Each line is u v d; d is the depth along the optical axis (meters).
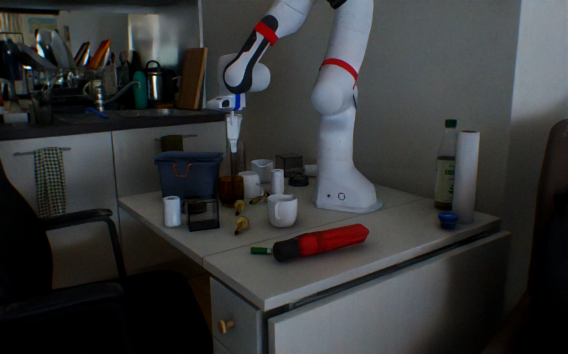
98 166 2.275
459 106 1.495
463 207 1.335
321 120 1.539
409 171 1.689
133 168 2.375
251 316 0.984
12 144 2.051
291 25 1.486
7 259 1.084
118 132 2.302
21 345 1.053
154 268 2.594
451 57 1.494
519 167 1.444
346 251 1.162
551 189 1.186
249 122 2.485
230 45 2.530
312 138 2.093
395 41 1.659
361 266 1.080
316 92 1.390
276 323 0.916
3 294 1.027
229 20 2.503
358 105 1.843
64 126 2.140
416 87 1.615
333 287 1.061
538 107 1.448
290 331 0.940
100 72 2.810
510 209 1.456
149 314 1.361
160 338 1.244
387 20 1.675
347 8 1.384
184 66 2.847
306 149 2.137
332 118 1.523
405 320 1.152
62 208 2.131
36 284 1.254
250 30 2.361
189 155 1.651
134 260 2.461
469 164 1.307
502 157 1.405
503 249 1.365
